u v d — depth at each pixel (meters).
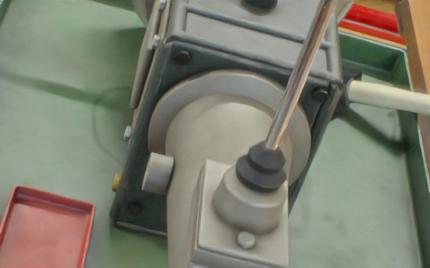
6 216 1.025
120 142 1.190
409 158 1.311
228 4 1.040
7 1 1.338
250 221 0.805
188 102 0.976
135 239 1.074
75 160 1.144
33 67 1.255
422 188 1.237
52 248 1.027
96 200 1.103
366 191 1.247
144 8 1.219
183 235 0.855
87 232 1.045
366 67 1.472
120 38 1.357
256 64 0.970
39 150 1.140
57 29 1.332
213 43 0.967
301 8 1.076
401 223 1.218
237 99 0.963
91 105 1.229
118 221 1.076
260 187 0.796
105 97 1.249
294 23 1.047
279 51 0.997
